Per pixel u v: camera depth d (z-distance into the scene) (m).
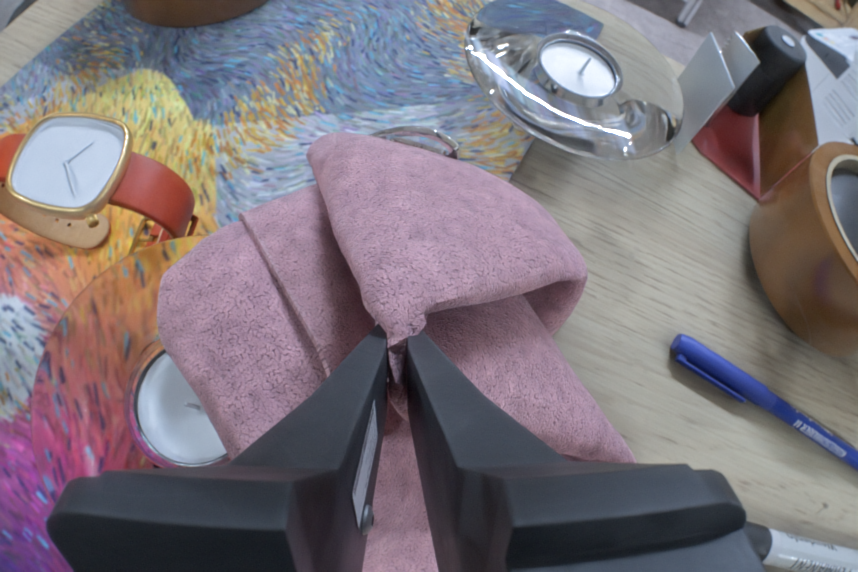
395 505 0.146
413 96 0.241
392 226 0.135
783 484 0.197
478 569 0.064
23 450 0.152
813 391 0.218
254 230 0.155
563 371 0.170
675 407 0.203
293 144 0.220
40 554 0.140
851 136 1.074
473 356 0.148
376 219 0.139
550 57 0.226
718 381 0.209
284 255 0.152
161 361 0.146
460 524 0.073
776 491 0.195
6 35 0.226
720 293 0.230
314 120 0.226
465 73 0.253
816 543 0.176
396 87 0.242
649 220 0.239
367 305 0.117
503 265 0.138
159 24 0.235
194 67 0.229
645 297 0.221
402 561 0.155
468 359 0.146
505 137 0.240
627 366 0.207
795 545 0.172
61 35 0.227
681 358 0.206
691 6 1.563
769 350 0.223
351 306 0.153
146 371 0.143
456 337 0.151
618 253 0.228
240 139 0.217
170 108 0.218
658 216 0.241
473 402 0.089
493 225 0.153
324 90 0.234
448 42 0.261
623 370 0.206
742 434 0.203
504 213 0.162
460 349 0.148
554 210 0.231
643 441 0.196
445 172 0.171
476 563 0.065
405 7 0.268
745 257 0.241
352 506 0.082
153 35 0.234
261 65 0.235
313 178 0.214
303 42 0.245
